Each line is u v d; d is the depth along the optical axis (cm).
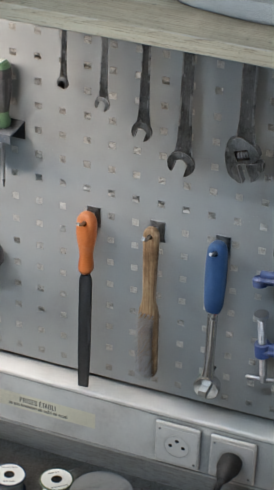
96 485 222.2
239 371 214.1
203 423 217.2
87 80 198.2
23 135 206.7
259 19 162.2
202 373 211.8
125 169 203.4
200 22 162.9
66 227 212.5
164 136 198.1
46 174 209.0
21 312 224.3
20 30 198.1
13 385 227.9
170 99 194.8
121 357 221.3
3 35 199.5
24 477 227.6
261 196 197.2
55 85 200.5
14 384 227.7
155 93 195.2
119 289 214.7
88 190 210.0
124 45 193.1
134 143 200.6
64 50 193.4
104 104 199.1
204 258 206.0
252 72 184.4
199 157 197.8
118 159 202.9
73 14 164.0
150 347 212.4
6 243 218.4
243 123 188.5
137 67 194.1
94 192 207.4
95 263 213.9
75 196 209.0
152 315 210.5
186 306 211.6
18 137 207.2
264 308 206.6
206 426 217.2
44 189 210.5
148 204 204.9
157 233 203.3
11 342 228.3
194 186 200.5
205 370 211.1
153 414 219.9
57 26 165.4
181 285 210.0
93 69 196.9
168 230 205.9
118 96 197.6
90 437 227.4
